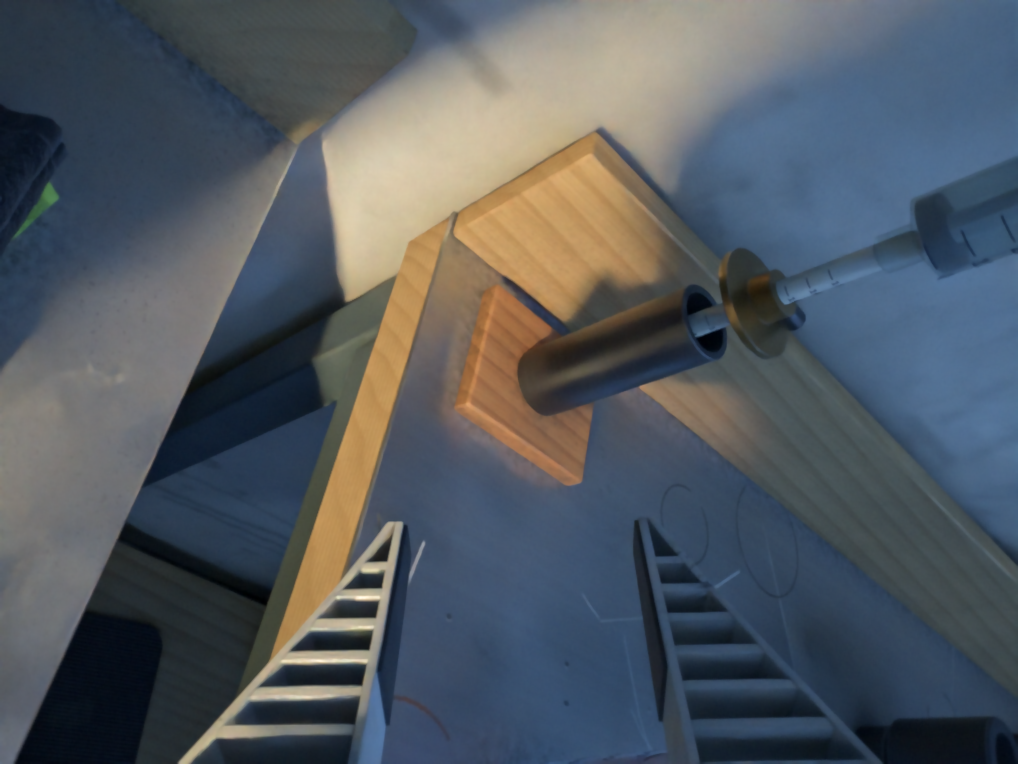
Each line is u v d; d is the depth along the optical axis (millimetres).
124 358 350
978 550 665
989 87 385
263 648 423
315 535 412
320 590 383
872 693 685
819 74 395
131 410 346
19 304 327
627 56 406
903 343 536
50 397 325
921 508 629
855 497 633
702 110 423
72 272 345
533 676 432
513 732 413
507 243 478
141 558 1062
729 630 191
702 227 487
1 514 303
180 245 382
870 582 738
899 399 582
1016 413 572
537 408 468
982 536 667
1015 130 400
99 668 990
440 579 408
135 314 358
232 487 918
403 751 367
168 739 1026
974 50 373
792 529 666
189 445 694
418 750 373
